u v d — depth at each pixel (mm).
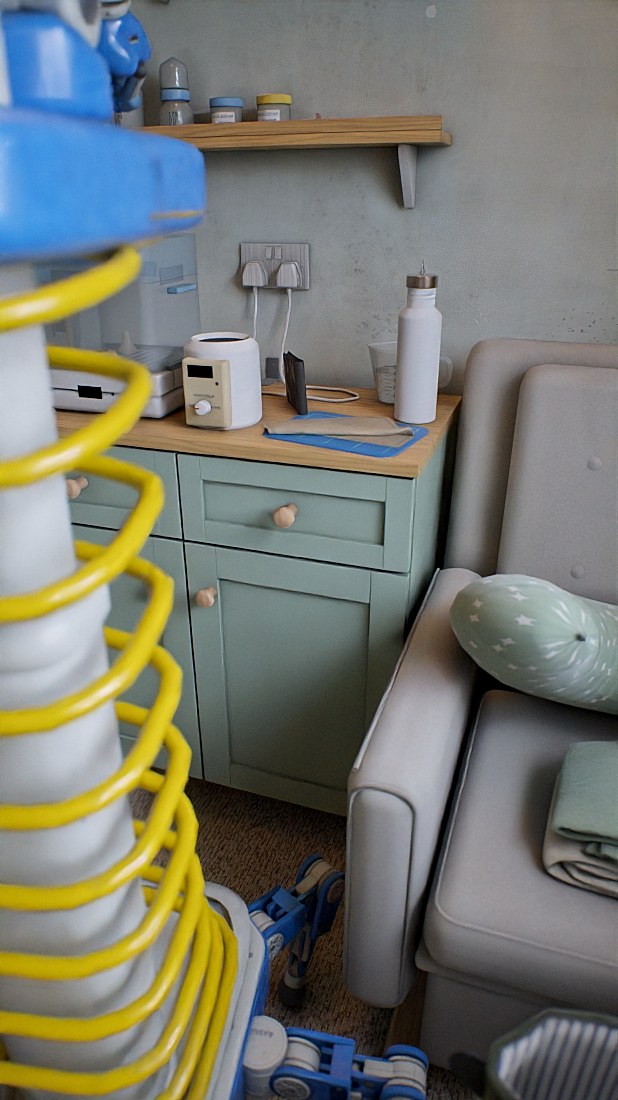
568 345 1240
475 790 1043
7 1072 653
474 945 860
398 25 1242
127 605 1414
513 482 1235
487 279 1365
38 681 510
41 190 349
